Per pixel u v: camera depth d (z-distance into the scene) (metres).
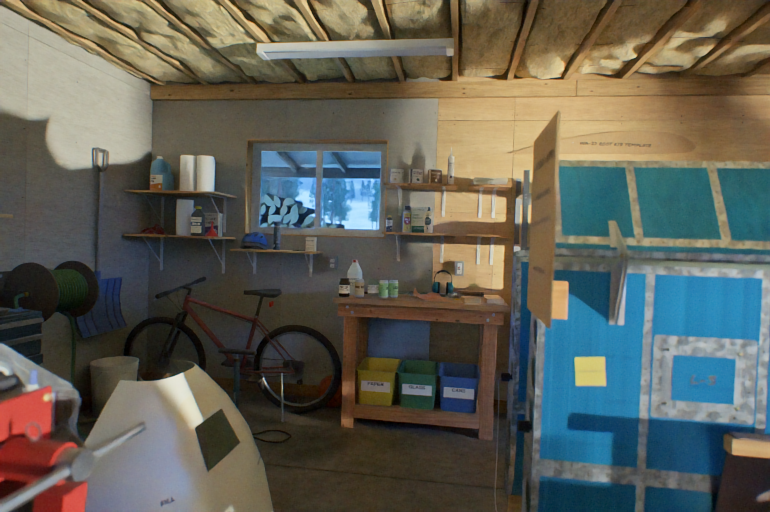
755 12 2.582
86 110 3.416
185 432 1.658
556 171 1.136
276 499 2.408
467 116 3.763
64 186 3.250
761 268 1.250
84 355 3.482
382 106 3.859
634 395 1.299
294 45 3.022
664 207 1.344
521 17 2.707
